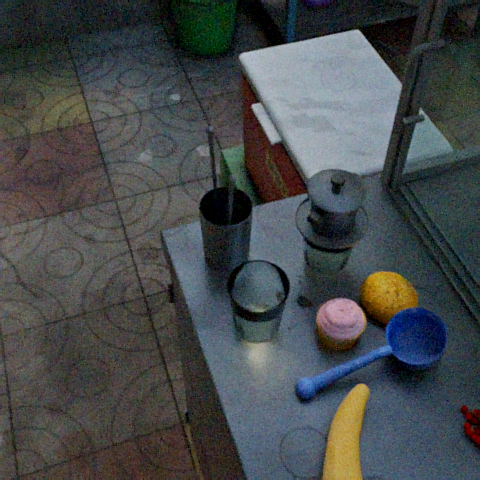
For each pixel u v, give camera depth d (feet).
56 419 5.489
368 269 3.009
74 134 7.729
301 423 2.539
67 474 5.201
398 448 2.478
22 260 6.545
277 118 4.263
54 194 7.116
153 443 5.357
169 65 8.584
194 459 5.274
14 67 8.539
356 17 8.371
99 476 5.190
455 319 2.840
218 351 2.737
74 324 6.073
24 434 5.408
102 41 8.915
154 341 5.958
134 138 7.689
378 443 2.490
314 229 2.794
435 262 3.036
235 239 2.836
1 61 8.618
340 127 4.199
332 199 2.632
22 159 7.459
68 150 7.556
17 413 5.524
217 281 2.965
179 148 7.583
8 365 5.807
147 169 7.363
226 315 2.849
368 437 2.504
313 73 4.555
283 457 2.455
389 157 3.217
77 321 6.093
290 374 2.670
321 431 2.519
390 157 3.207
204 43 8.544
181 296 2.927
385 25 9.164
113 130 7.777
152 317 6.120
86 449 5.327
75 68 8.534
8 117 7.916
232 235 2.808
